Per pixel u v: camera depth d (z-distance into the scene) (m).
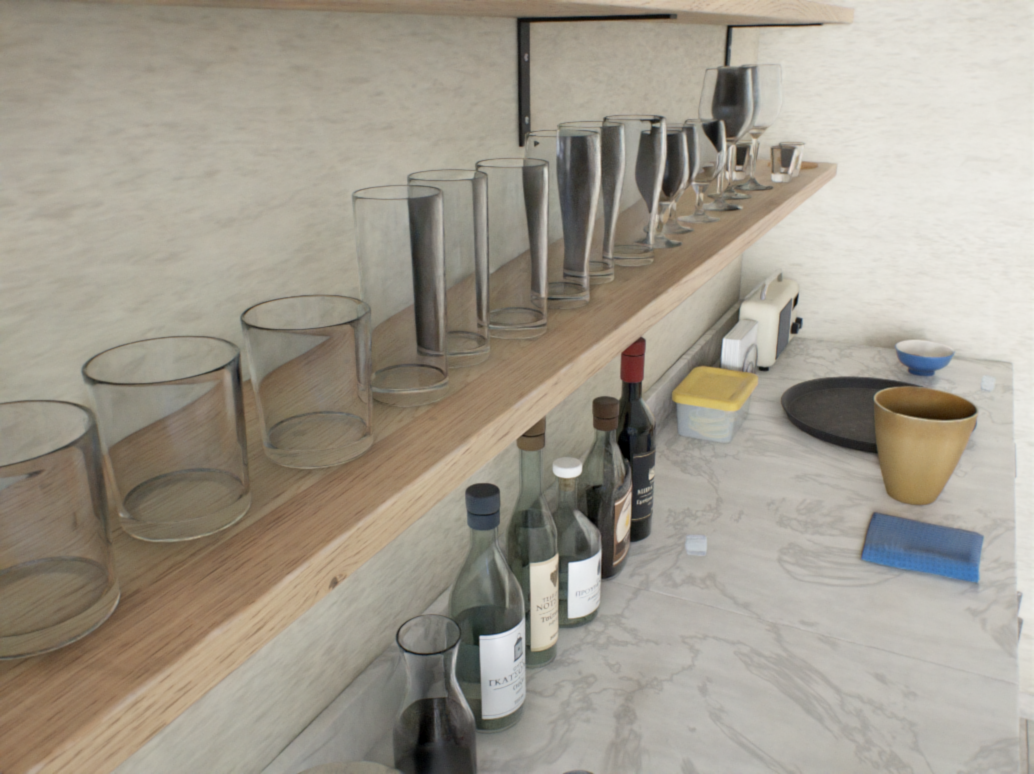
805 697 1.014
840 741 0.950
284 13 0.702
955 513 1.401
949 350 1.974
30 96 0.528
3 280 0.530
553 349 0.780
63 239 0.561
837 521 1.382
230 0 0.542
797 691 1.024
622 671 1.060
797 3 1.320
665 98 1.540
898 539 1.316
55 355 0.568
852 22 1.812
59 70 0.541
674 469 1.557
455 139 0.954
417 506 0.555
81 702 0.367
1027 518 2.138
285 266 0.746
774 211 1.397
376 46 0.811
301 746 0.843
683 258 1.098
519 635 0.942
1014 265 1.979
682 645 1.104
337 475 0.558
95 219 0.579
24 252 0.539
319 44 0.743
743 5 1.056
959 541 1.308
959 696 1.013
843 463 1.570
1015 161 1.915
